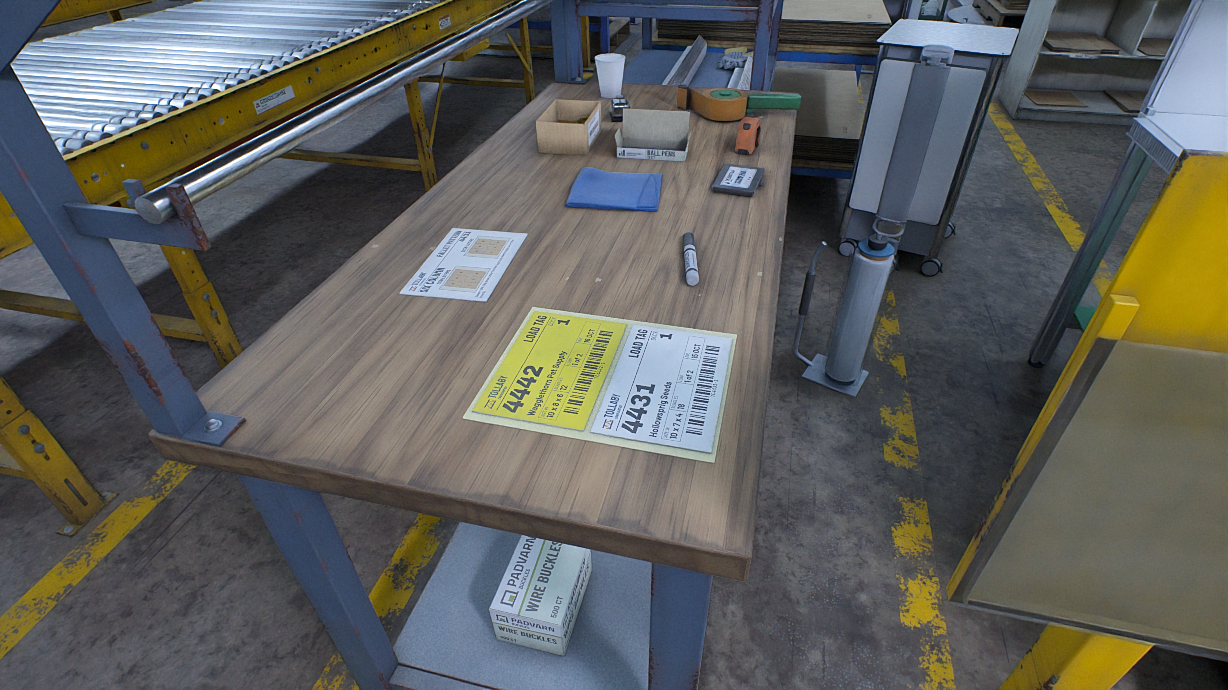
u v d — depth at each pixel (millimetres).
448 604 1298
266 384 811
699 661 837
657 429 735
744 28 2848
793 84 3722
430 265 1038
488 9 3643
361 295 972
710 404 767
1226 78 1642
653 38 2958
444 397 787
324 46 2426
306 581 984
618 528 632
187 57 2321
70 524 1727
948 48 2152
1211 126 1630
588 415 755
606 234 1117
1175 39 1615
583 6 1851
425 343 875
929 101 2222
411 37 2952
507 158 1399
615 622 1263
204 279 2001
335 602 1005
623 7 1826
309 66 2354
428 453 714
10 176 546
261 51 2366
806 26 2785
